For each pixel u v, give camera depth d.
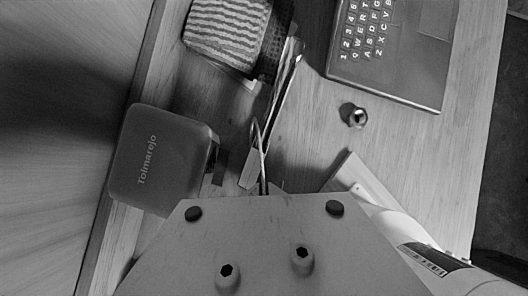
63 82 0.163
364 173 0.304
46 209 0.173
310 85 0.324
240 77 0.321
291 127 0.319
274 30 0.310
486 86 0.328
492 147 1.261
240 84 0.320
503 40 1.306
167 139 0.124
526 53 1.302
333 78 0.311
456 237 0.312
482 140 0.322
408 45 0.314
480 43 0.332
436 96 0.309
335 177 0.303
